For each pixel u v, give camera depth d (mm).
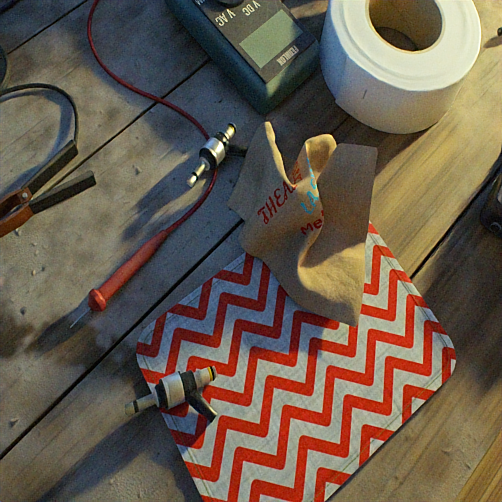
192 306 420
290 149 487
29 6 527
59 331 408
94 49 508
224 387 398
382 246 453
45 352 401
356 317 412
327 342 417
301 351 413
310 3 557
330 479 380
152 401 374
